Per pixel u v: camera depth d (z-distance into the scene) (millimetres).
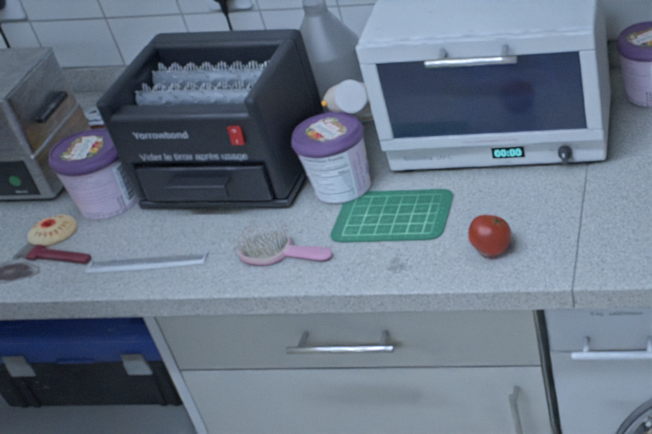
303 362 1729
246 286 1603
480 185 1739
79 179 1729
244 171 1699
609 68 1987
